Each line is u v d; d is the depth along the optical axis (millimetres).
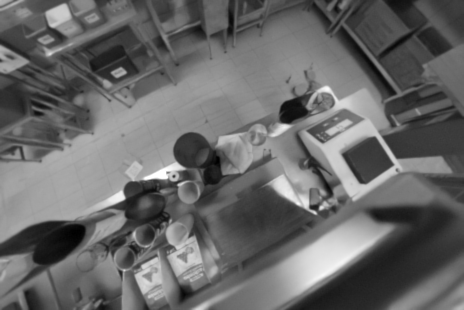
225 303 87
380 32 1170
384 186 107
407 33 1079
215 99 1428
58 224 221
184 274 390
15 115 845
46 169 1323
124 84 1137
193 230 399
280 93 1437
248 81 1462
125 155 1341
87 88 1470
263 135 409
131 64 1037
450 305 71
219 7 1026
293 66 1493
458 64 313
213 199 419
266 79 1465
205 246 417
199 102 1425
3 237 1214
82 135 1379
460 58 307
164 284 341
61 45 716
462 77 317
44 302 399
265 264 99
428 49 1067
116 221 311
